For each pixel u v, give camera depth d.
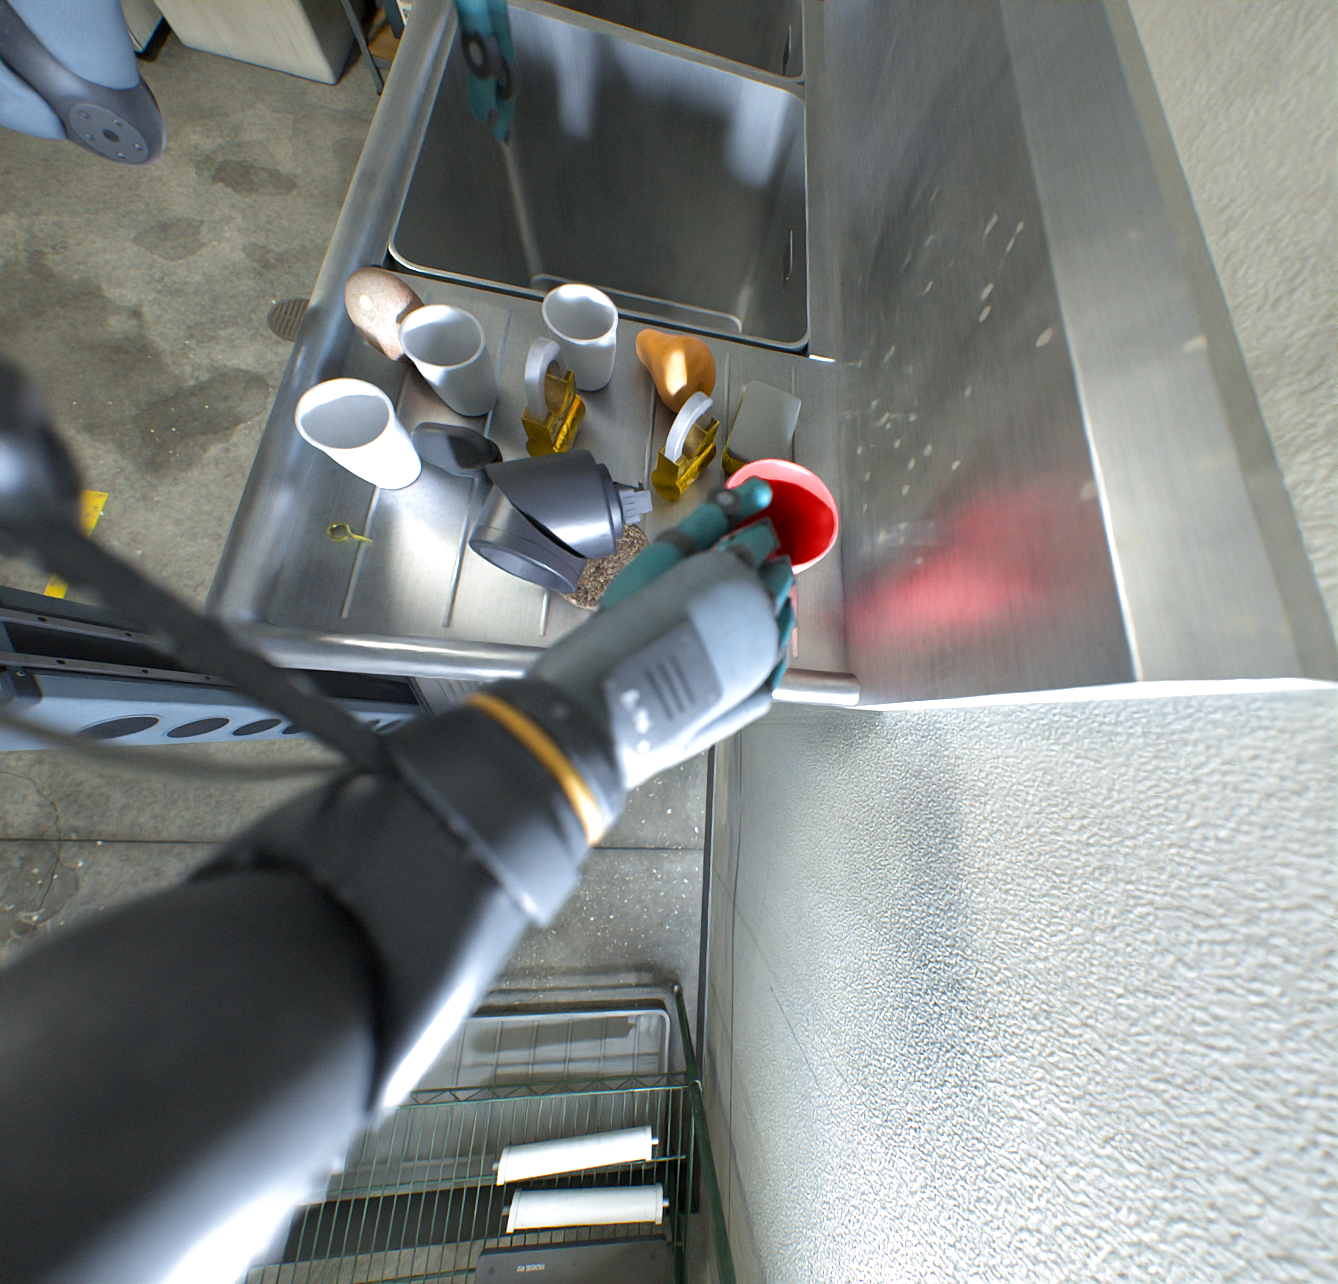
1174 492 0.164
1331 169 0.150
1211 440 0.160
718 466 0.410
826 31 0.594
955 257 0.284
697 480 0.402
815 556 0.298
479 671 0.313
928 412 0.298
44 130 0.242
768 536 0.164
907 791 0.348
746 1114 0.665
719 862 0.990
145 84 0.259
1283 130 0.163
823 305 0.479
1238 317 0.171
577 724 0.091
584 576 0.347
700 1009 1.038
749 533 0.155
